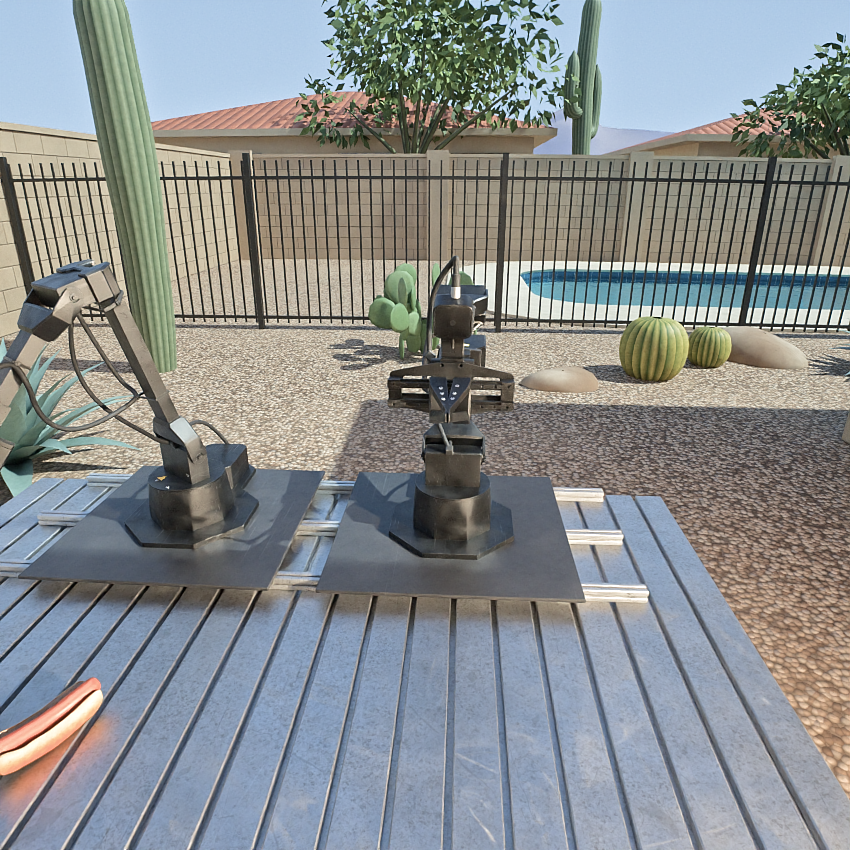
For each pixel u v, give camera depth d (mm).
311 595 870
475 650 767
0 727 646
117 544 942
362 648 786
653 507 1115
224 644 774
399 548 938
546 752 626
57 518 1035
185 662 743
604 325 5631
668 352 4150
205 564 894
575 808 567
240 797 576
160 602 851
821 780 591
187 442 929
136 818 554
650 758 618
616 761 620
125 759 613
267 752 624
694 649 768
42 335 751
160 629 798
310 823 553
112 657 749
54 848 525
